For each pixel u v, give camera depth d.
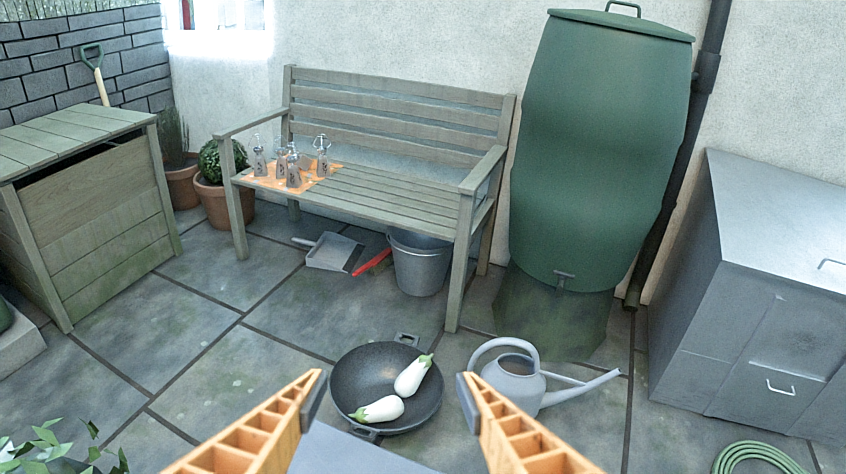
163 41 2.263
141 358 1.428
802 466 1.146
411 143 1.856
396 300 1.839
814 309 1.046
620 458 1.230
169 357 1.452
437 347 1.622
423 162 2.011
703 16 1.294
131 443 1.131
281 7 1.901
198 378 1.391
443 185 1.833
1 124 1.516
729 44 1.298
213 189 2.036
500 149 1.676
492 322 1.759
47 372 1.288
